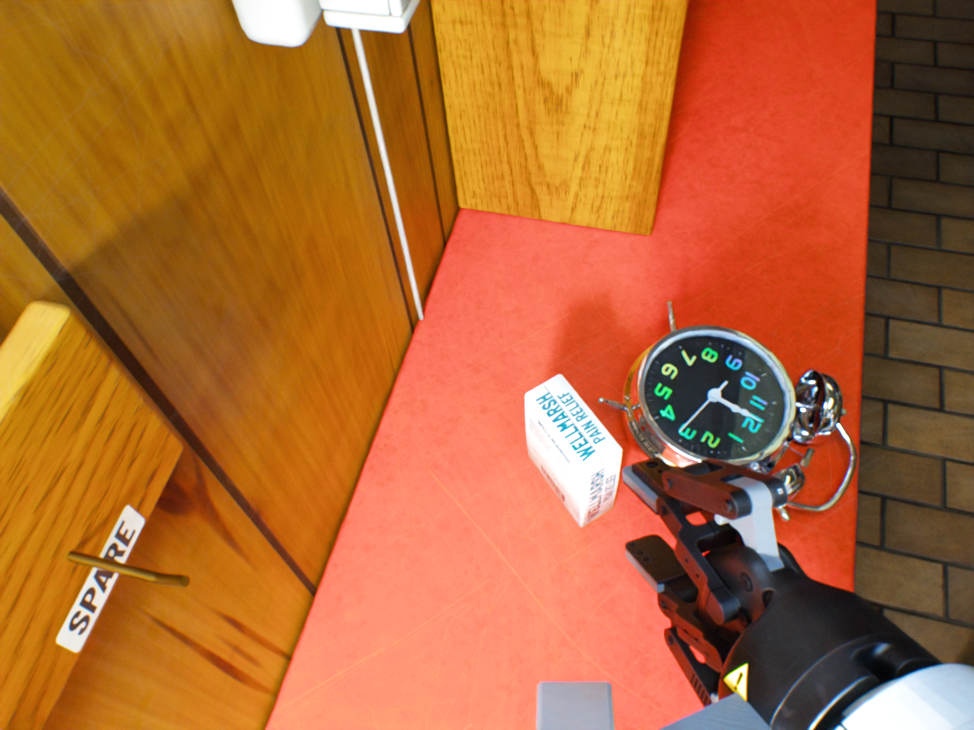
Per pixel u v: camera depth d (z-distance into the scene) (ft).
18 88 0.774
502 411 1.987
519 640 1.696
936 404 5.141
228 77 1.109
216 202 1.138
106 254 0.937
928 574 4.593
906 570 4.614
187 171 1.059
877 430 5.081
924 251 5.775
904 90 6.641
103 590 0.950
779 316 2.066
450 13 1.809
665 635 1.373
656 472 1.344
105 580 0.950
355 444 1.889
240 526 1.396
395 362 2.067
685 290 2.133
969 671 0.885
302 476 1.619
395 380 2.095
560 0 1.710
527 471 1.897
